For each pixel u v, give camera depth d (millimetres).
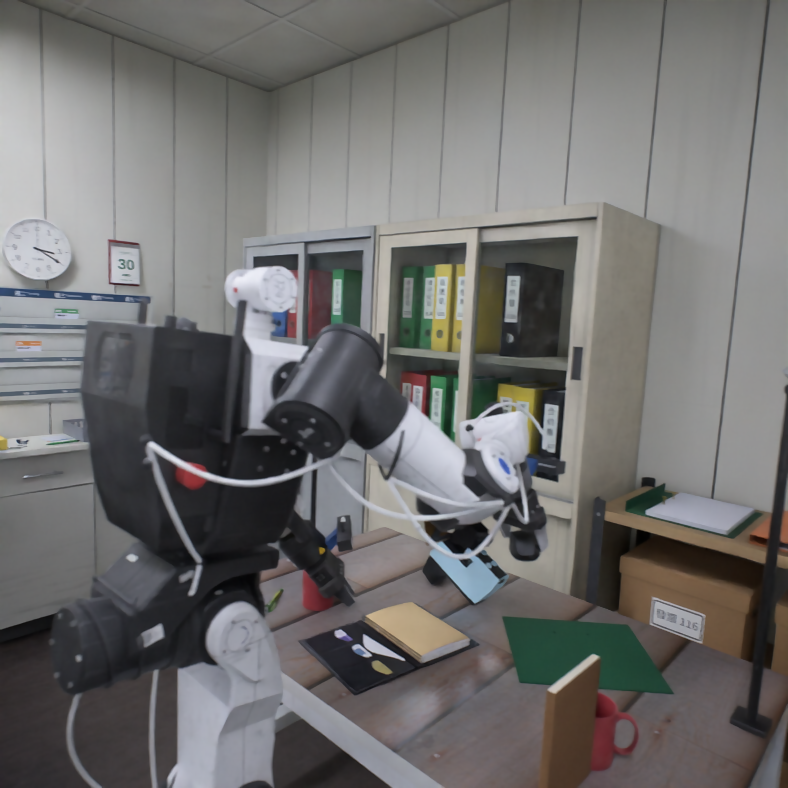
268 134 3459
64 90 2682
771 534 1109
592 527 1777
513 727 1118
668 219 1989
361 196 2968
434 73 2617
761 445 1841
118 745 1991
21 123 2578
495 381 2301
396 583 1705
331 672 1260
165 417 734
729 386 1892
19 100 2564
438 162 2629
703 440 1953
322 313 2814
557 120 2237
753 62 1798
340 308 2652
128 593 805
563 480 1838
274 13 2527
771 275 1797
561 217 1767
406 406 778
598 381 1790
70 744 862
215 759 910
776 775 1305
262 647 905
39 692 2243
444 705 1173
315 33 2689
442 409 2254
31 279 2675
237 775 942
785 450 1086
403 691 1211
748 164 1822
